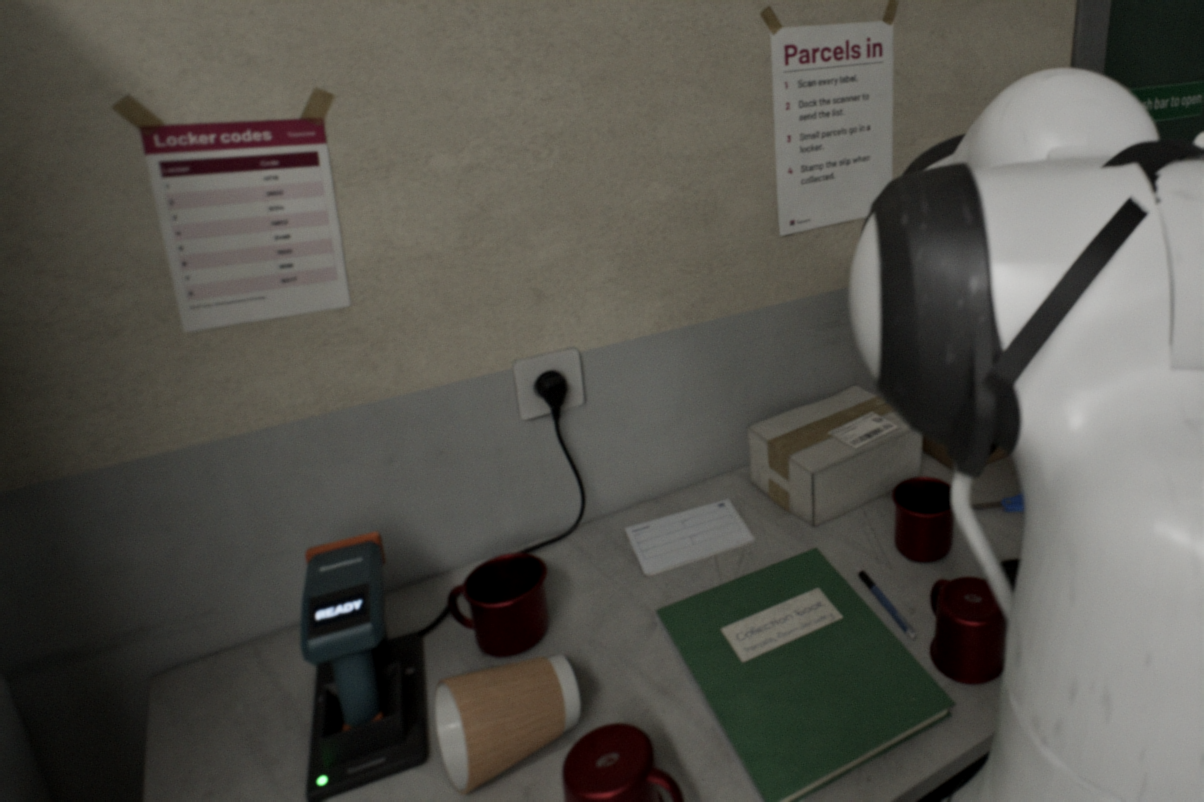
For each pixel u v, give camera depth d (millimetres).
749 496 1284
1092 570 276
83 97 797
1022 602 313
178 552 944
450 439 1087
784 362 1367
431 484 1088
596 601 1072
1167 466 278
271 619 1020
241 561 984
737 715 899
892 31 1311
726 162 1208
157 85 825
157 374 889
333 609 822
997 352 300
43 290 818
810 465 1196
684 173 1175
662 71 1117
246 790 825
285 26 871
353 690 841
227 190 878
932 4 1344
